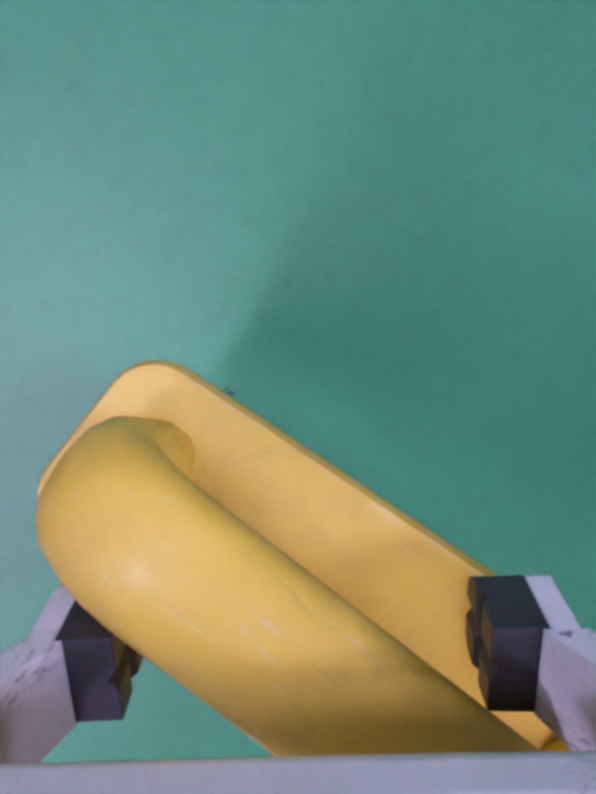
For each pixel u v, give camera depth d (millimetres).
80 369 223
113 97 202
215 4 197
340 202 211
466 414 229
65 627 115
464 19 199
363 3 197
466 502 237
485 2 198
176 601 103
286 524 151
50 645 111
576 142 208
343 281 217
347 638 106
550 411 229
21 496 233
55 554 108
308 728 104
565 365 225
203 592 103
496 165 209
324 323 220
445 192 211
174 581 103
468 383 226
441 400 227
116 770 79
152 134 205
